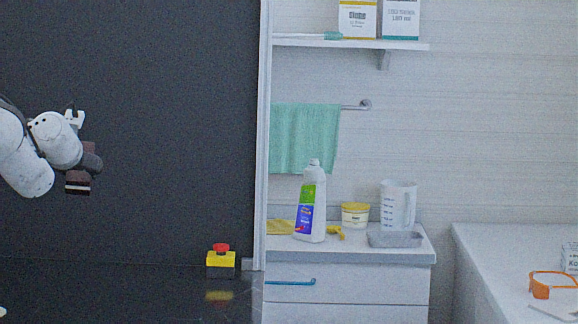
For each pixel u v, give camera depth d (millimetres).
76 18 3003
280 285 3498
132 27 3009
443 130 3857
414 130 3854
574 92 3859
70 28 3005
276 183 3856
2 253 3055
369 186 3866
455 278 3867
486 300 3295
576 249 3298
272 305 3503
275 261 3491
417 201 3876
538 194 3887
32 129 2229
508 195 3884
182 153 3041
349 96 3837
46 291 2778
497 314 3021
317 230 3562
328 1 3807
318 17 3810
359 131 3848
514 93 3853
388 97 3841
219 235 3063
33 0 2996
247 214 3060
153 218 3055
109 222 3054
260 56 2993
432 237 3889
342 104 3839
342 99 3837
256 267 3043
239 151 3044
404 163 3863
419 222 3868
